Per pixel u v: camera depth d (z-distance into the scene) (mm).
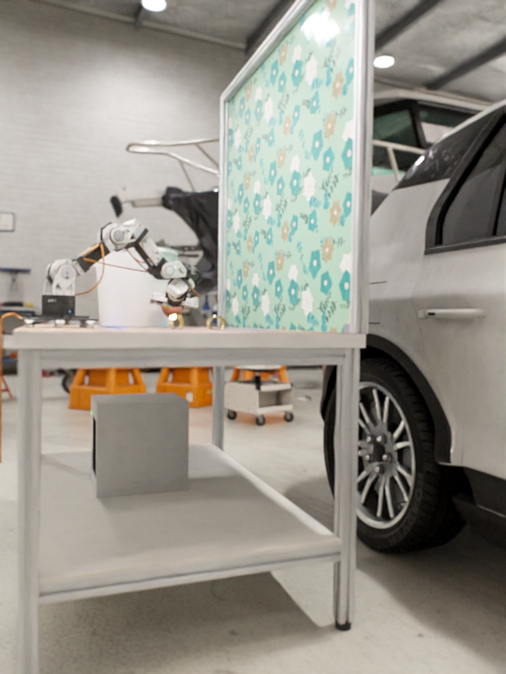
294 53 1816
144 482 1755
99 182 8349
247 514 1583
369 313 1931
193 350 1267
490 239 1486
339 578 1420
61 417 4435
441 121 6586
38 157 8032
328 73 1598
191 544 1365
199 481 1901
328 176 1595
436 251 1680
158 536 1413
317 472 2925
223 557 1306
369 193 1397
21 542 1157
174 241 8790
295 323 1799
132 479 1742
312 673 1250
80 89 8212
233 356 1309
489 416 1460
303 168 1749
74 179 8219
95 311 8385
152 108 8602
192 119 8836
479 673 1259
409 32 8476
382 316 1861
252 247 2174
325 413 2198
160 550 1327
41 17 7990
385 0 7654
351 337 1392
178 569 1271
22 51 7913
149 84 8574
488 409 1461
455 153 1739
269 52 2002
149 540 1386
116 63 8387
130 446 1736
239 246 2318
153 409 1757
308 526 1498
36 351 1155
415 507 1691
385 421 1915
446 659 1310
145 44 8534
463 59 9225
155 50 8592
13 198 7928
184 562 1275
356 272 1392
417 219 1830
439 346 1611
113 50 8365
